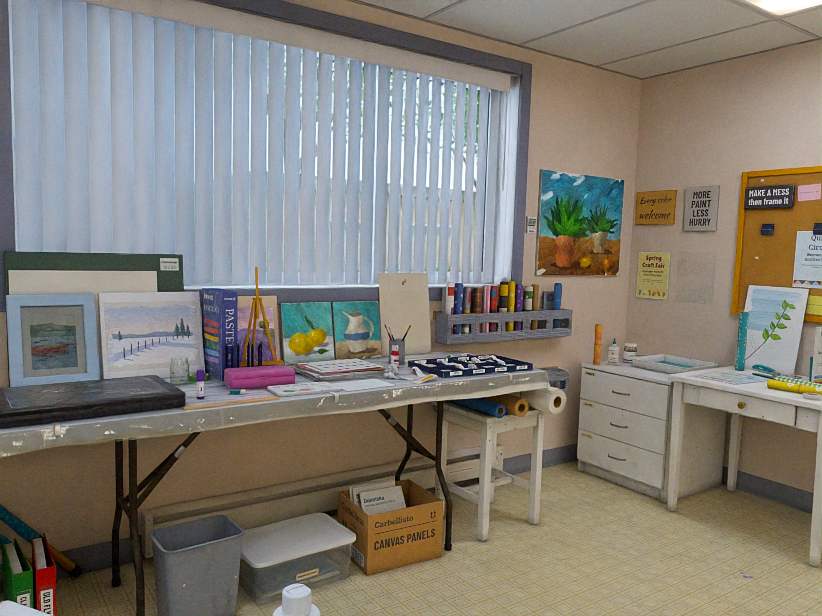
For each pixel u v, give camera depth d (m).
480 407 2.815
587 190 3.811
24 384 2.180
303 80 2.832
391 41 2.988
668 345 3.919
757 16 2.912
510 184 3.548
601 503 3.319
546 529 2.988
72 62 2.346
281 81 2.799
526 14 2.965
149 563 2.564
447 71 3.201
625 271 4.110
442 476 2.772
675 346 3.881
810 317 3.239
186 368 2.498
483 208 3.497
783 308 3.326
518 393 2.958
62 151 2.365
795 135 3.291
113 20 2.399
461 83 3.330
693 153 3.748
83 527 2.466
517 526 3.011
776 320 3.344
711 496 3.461
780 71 3.341
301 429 2.942
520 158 3.500
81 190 2.408
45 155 2.319
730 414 3.615
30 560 2.304
